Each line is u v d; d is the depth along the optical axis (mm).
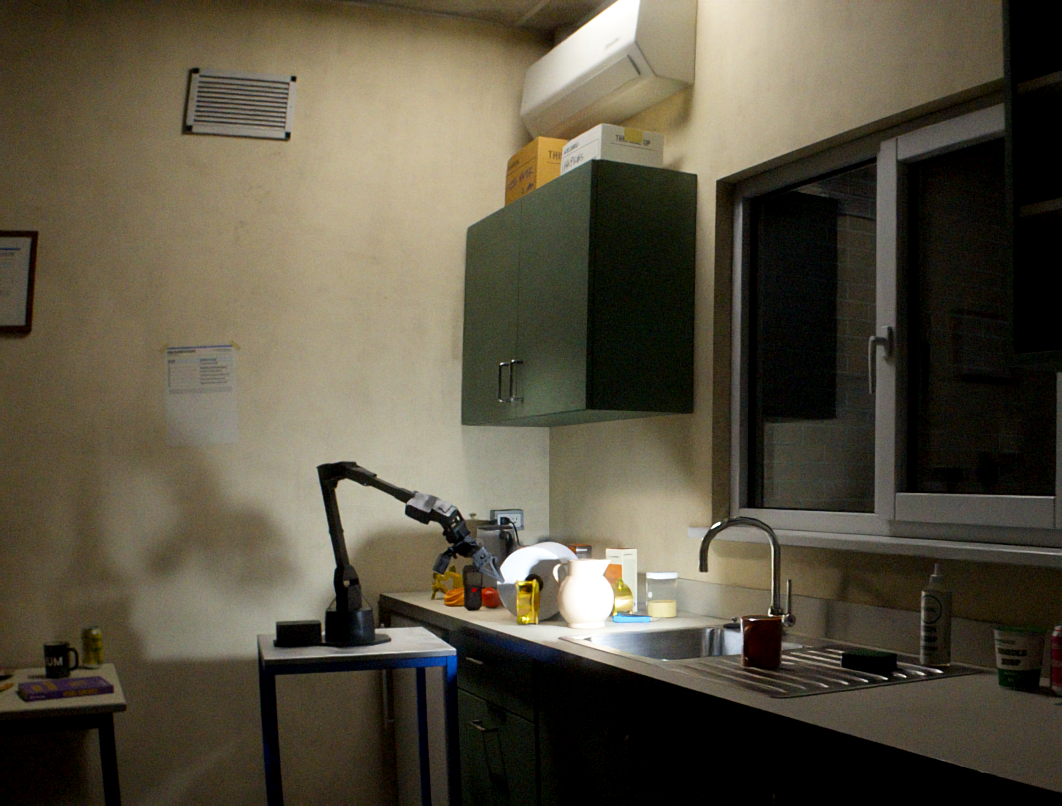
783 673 2199
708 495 3160
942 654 2279
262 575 3421
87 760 3088
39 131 2841
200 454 3272
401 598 3510
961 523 2426
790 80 2794
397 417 3664
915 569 2496
